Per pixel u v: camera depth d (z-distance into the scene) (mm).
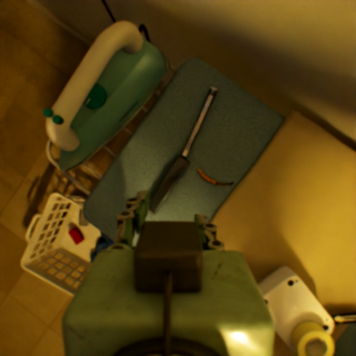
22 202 1401
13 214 1406
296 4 281
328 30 284
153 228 131
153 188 452
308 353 378
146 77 409
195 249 111
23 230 1402
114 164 457
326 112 437
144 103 461
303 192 429
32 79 1388
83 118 399
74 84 331
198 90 444
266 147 432
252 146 437
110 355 102
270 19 327
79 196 1315
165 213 451
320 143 422
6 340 1417
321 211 427
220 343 100
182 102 446
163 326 95
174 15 481
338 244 425
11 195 1405
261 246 435
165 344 92
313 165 427
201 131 444
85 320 100
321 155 423
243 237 437
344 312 426
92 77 335
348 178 421
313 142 423
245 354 101
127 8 598
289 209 431
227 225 438
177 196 449
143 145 452
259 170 433
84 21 989
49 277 1141
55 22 1374
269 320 99
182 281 111
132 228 209
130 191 455
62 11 1088
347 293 425
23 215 1401
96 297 110
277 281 382
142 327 99
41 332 1400
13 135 1401
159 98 450
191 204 447
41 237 1394
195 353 95
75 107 342
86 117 399
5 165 1406
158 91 1217
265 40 371
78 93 335
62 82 1374
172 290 112
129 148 454
